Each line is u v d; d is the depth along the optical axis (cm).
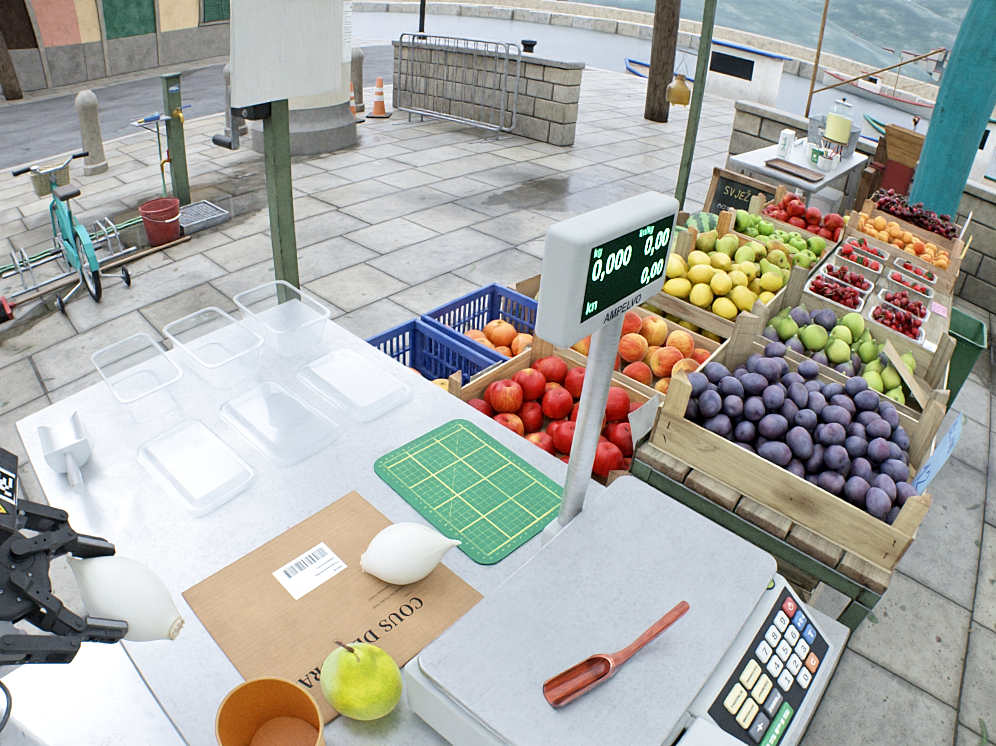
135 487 76.6
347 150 535.2
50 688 63.9
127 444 83.4
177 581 65.3
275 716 52.1
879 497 66.8
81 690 64.7
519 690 47.1
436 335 158.4
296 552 70.9
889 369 98.6
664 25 700.8
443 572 70.7
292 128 504.3
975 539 186.0
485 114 634.8
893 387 97.7
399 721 54.9
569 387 122.2
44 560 38.8
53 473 76.2
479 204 426.6
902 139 288.2
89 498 73.5
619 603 55.1
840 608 163.7
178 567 67.0
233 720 47.1
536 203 437.4
